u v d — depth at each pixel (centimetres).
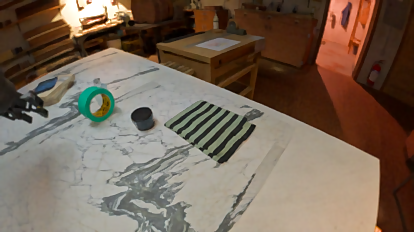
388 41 173.2
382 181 97.4
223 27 370.2
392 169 103.6
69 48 240.0
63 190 30.5
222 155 39.2
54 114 54.3
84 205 28.5
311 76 249.3
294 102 190.9
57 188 30.6
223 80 115.1
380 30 175.5
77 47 250.1
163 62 125.5
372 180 30.1
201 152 40.6
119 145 42.4
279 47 266.4
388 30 165.4
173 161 38.6
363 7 354.7
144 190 32.5
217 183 33.9
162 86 67.4
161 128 47.6
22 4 154.1
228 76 122.6
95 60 102.7
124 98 61.1
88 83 74.0
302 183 32.7
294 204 29.2
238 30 134.1
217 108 52.6
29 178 31.2
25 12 153.4
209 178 34.9
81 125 49.0
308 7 241.4
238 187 33.0
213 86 66.8
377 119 160.1
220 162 37.5
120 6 297.7
